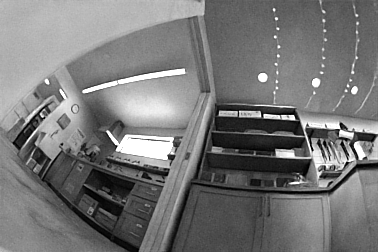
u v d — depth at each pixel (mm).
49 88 3590
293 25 1155
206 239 813
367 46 658
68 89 2894
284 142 1447
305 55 1356
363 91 1125
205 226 882
